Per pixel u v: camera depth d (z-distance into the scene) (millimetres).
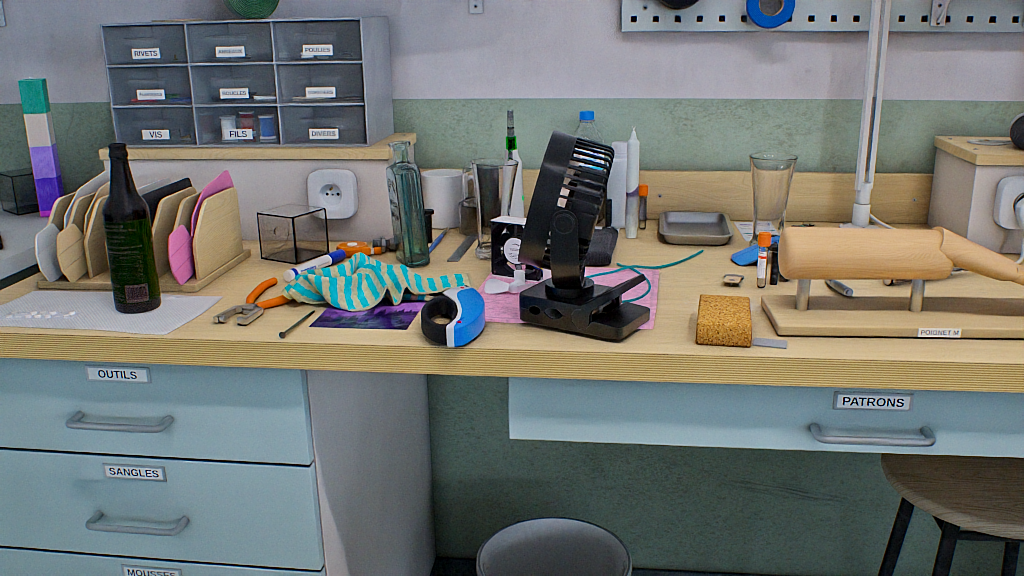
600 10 1577
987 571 1823
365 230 1523
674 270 1339
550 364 1040
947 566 1220
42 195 1661
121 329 1116
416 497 1757
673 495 1853
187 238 1272
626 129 1635
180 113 1692
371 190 1500
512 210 1533
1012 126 1388
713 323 1030
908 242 1052
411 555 1724
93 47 1707
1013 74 1525
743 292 1231
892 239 1055
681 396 1056
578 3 1578
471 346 1048
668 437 1074
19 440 1190
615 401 1068
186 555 1215
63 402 1163
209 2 1654
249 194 1528
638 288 1242
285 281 1312
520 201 1528
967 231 1404
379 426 1472
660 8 1543
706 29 1545
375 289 1195
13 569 1262
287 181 1513
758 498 1832
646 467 1841
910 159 1591
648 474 1845
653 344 1046
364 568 1400
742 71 1580
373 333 1095
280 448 1143
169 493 1186
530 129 1656
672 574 1899
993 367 978
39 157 1640
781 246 1094
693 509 1858
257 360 1085
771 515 1841
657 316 1141
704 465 1824
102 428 1124
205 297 1238
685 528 1874
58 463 1194
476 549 1951
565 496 1884
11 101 1761
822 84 1570
